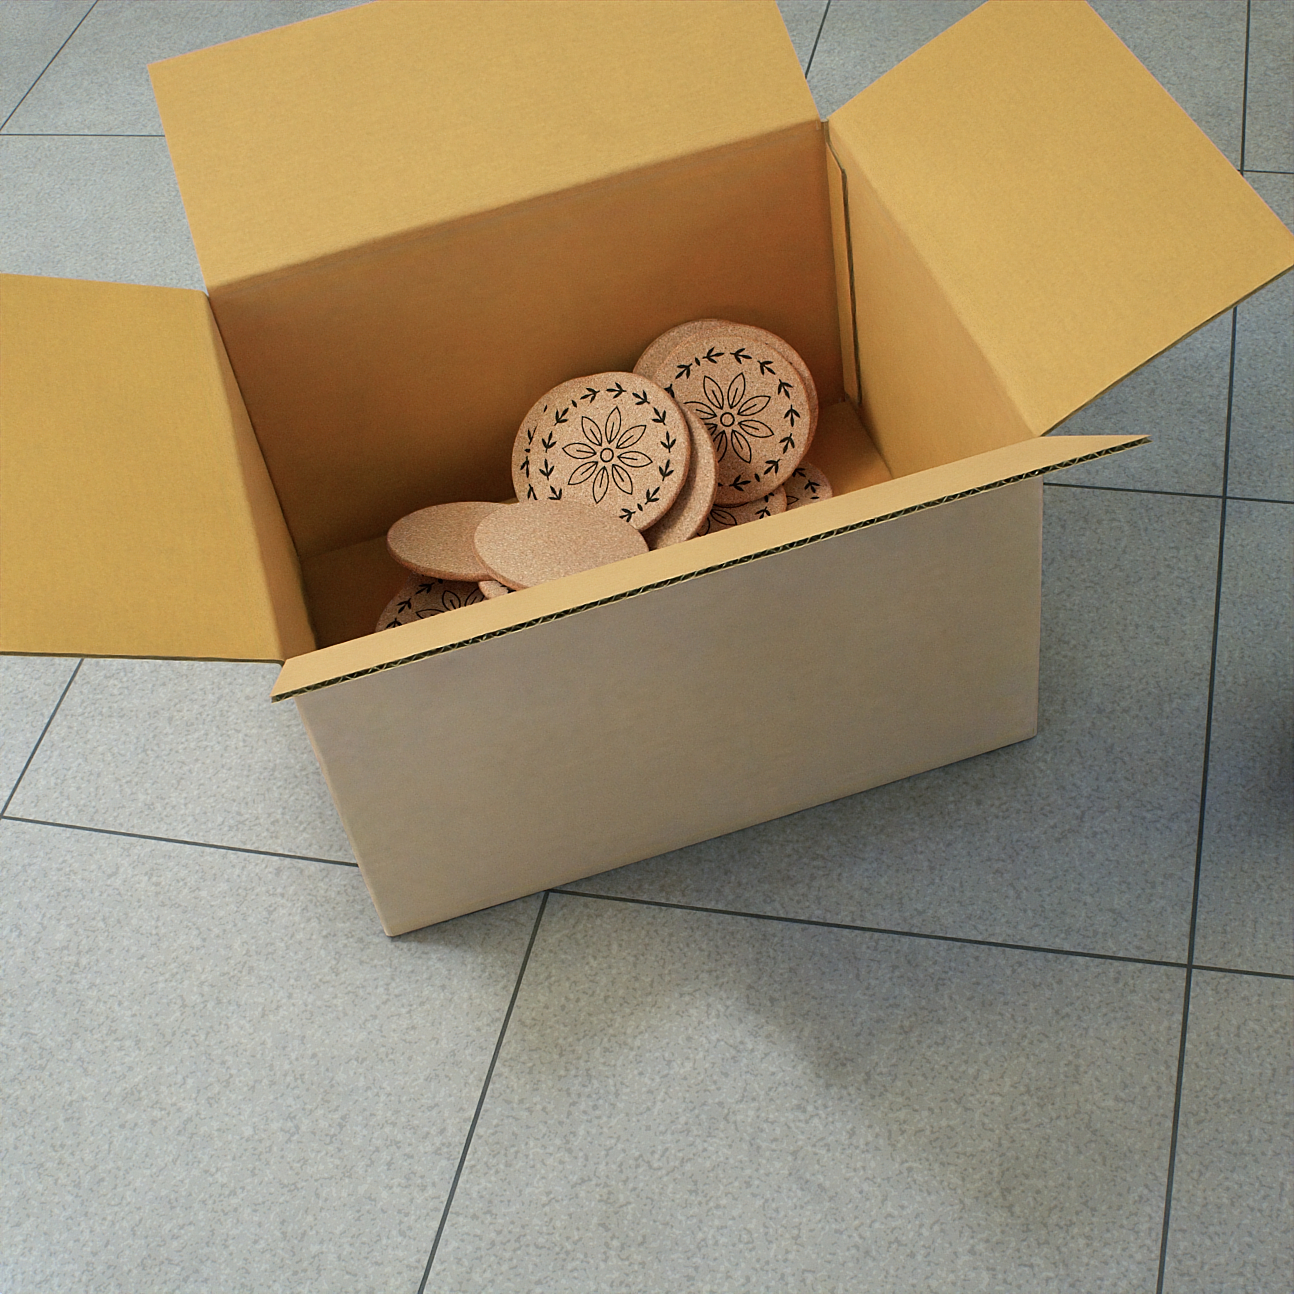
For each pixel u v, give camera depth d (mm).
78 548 918
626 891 1066
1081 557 1182
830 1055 985
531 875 1058
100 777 1165
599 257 1159
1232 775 1064
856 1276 906
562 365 1207
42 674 1227
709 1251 924
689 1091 982
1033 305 980
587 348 1203
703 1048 997
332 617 1219
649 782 1032
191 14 1742
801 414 1203
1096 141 1010
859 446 1260
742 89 1136
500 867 1047
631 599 936
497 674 946
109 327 1049
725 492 1205
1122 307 948
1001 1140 942
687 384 1199
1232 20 1535
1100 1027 975
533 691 961
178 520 954
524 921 1061
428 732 961
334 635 1209
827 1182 940
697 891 1060
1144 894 1022
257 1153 988
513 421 1226
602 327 1196
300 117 1126
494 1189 959
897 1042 985
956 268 1021
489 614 836
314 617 1221
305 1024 1035
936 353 1065
